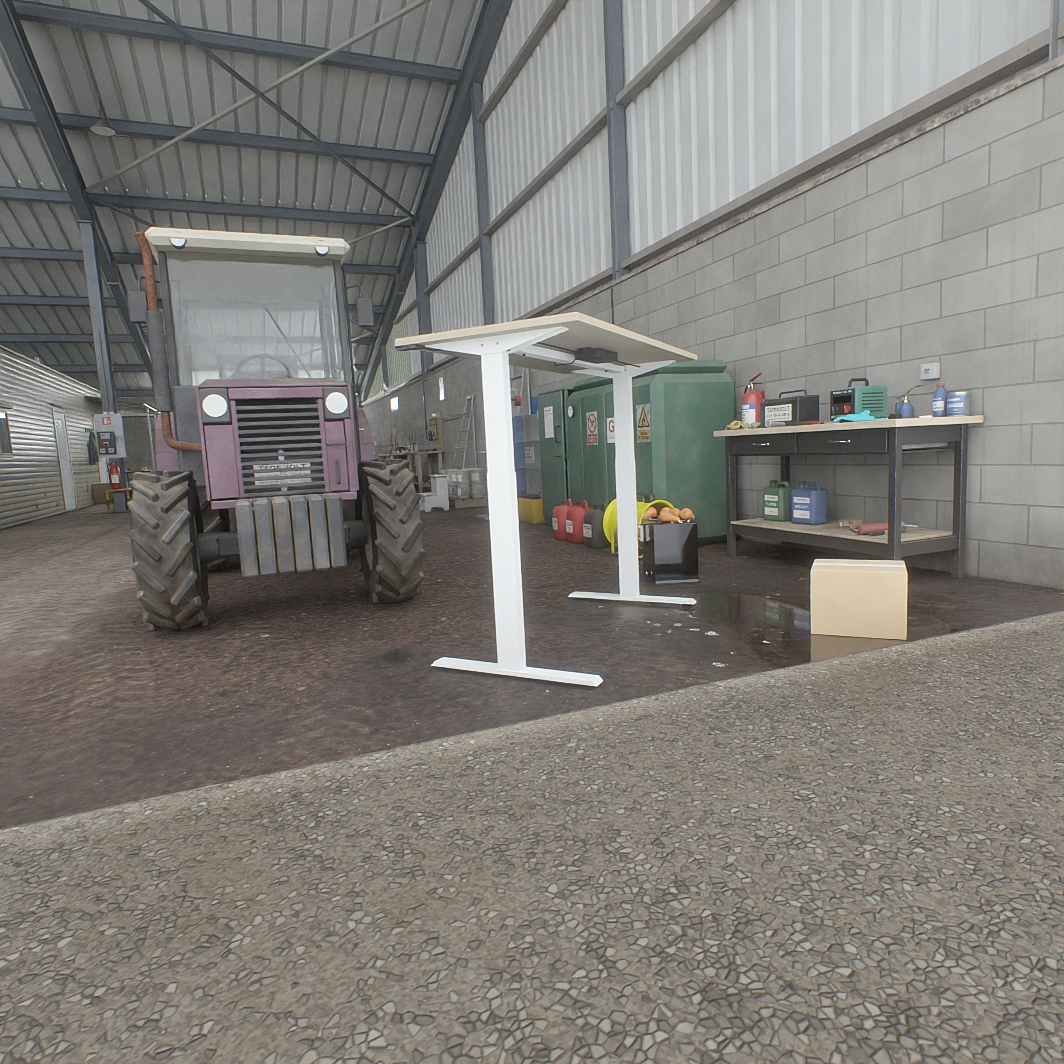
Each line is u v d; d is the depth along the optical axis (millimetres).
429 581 4402
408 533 3488
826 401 4576
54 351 18528
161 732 2128
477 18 10254
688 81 6003
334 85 11095
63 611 4042
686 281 5878
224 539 3434
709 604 3413
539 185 8935
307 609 3764
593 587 3960
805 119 4899
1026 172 3305
